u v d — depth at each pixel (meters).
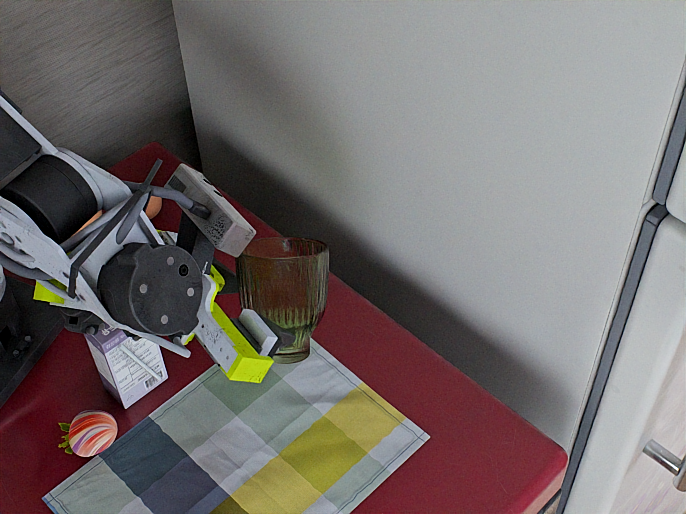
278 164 1.184
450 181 0.943
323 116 1.046
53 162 0.667
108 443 0.863
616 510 1.133
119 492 0.862
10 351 0.948
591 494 1.086
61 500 0.858
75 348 0.968
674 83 0.680
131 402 0.919
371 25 0.895
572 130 0.781
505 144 0.852
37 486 0.868
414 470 0.871
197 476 0.871
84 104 1.204
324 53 0.977
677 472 1.007
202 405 0.920
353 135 1.024
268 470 0.873
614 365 0.923
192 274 0.671
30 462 0.884
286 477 0.868
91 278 0.656
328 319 0.985
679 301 0.805
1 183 1.175
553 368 0.996
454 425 0.901
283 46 1.025
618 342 0.904
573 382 0.984
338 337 0.970
